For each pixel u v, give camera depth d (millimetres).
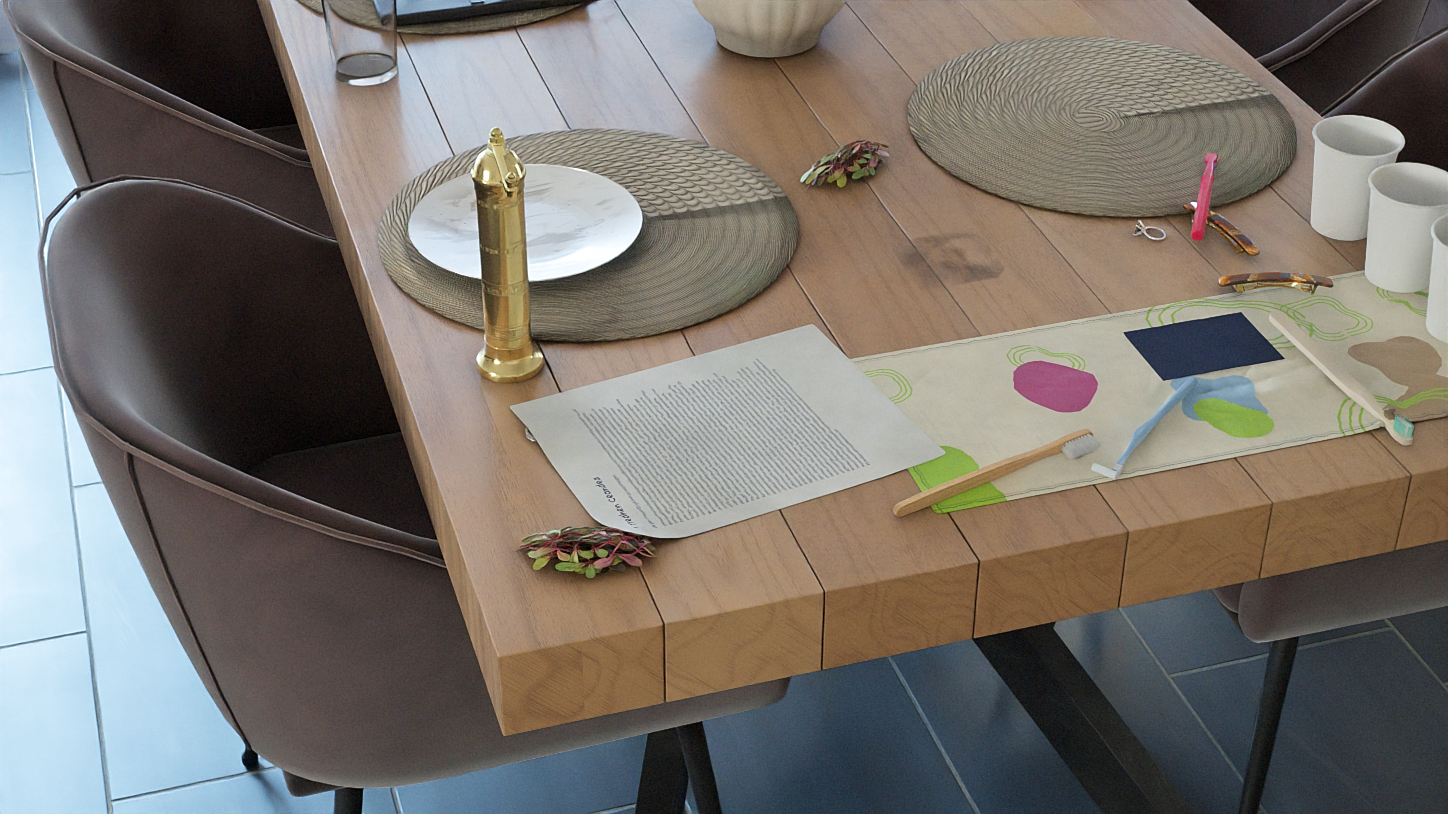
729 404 1784
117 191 2025
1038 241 2000
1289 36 2863
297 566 1727
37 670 2659
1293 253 1984
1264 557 1711
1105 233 2012
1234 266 1965
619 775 2515
